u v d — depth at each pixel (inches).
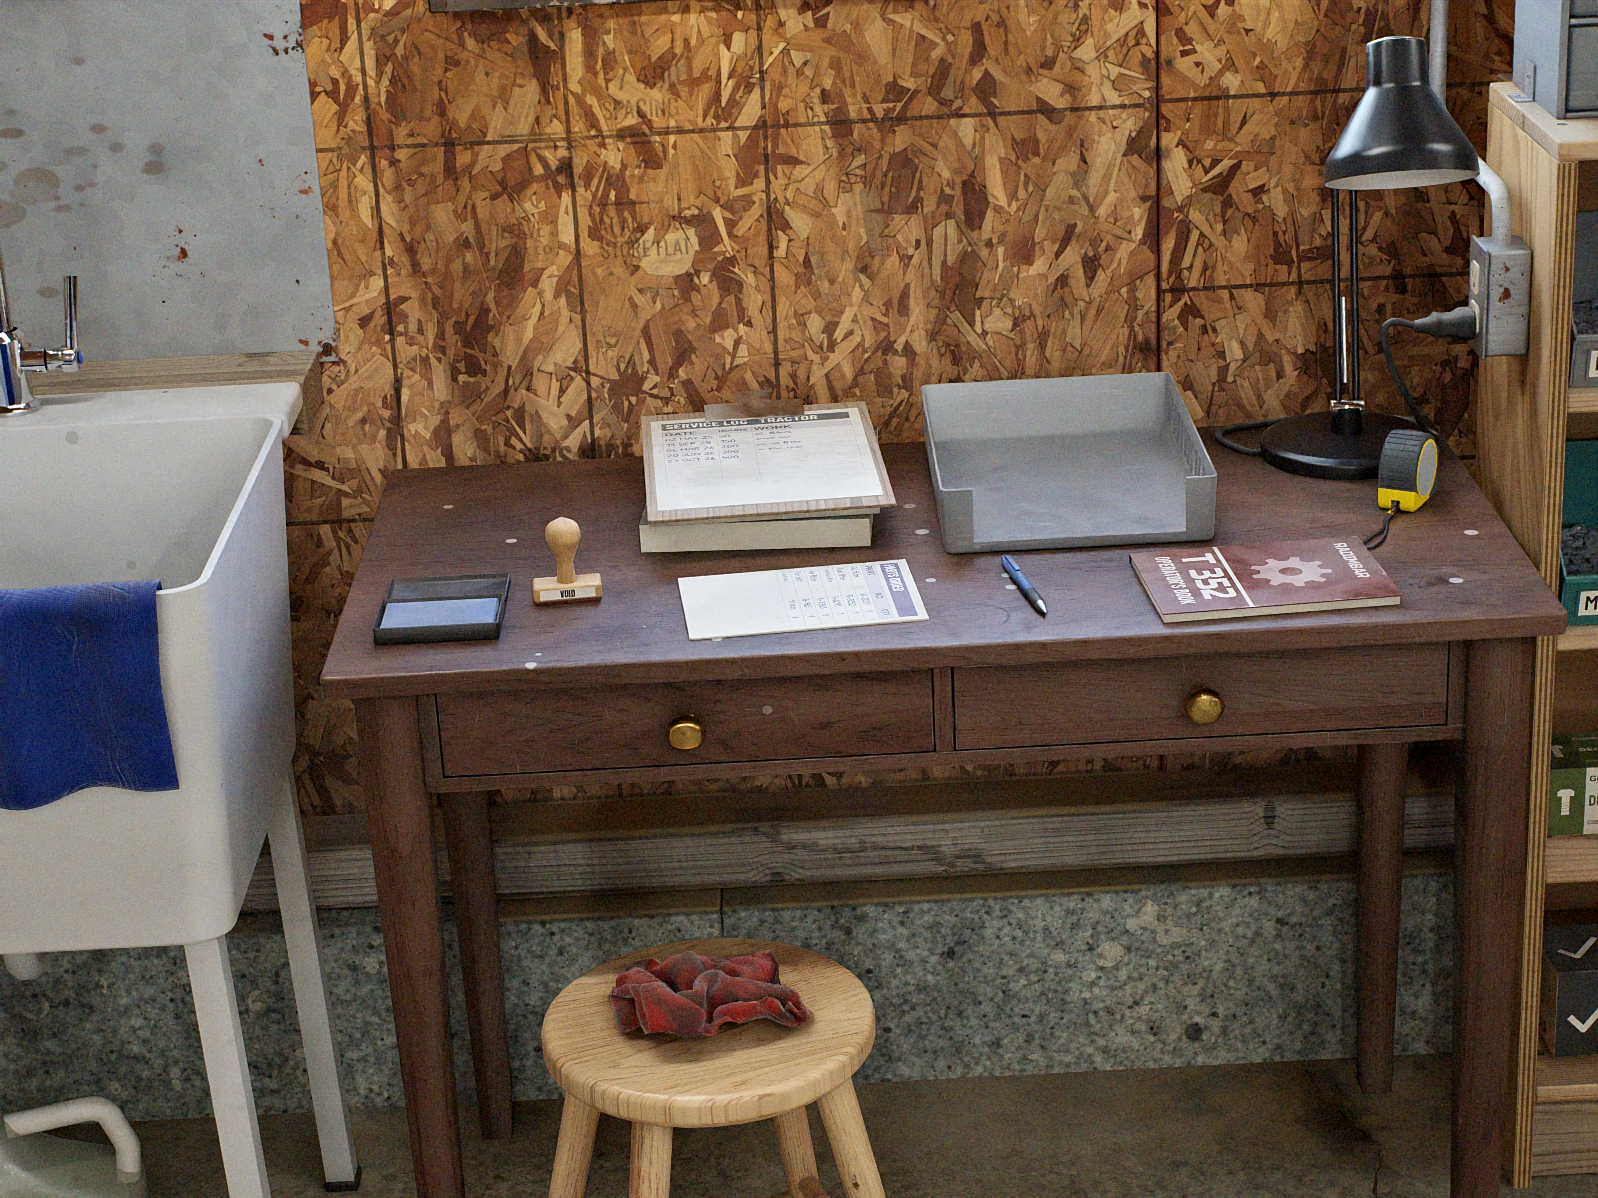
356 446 126.09
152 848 101.53
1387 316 124.87
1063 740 103.47
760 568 108.17
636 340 124.63
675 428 117.86
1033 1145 126.87
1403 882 129.25
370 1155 128.75
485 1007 127.01
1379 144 101.84
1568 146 106.29
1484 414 119.72
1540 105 111.56
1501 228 111.03
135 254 122.73
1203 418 126.35
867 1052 101.17
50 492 116.05
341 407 125.45
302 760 131.30
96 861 101.69
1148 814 129.56
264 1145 129.95
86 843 101.39
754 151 121.82
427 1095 107.68
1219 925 129.84
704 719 102.92
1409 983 131.06
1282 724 103.40
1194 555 106.14
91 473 115.85
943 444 119.90
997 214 122.97
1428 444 110.38
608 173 122.04
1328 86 121.30
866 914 129.32
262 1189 107.59
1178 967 130.55
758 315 124.34
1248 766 132.28
